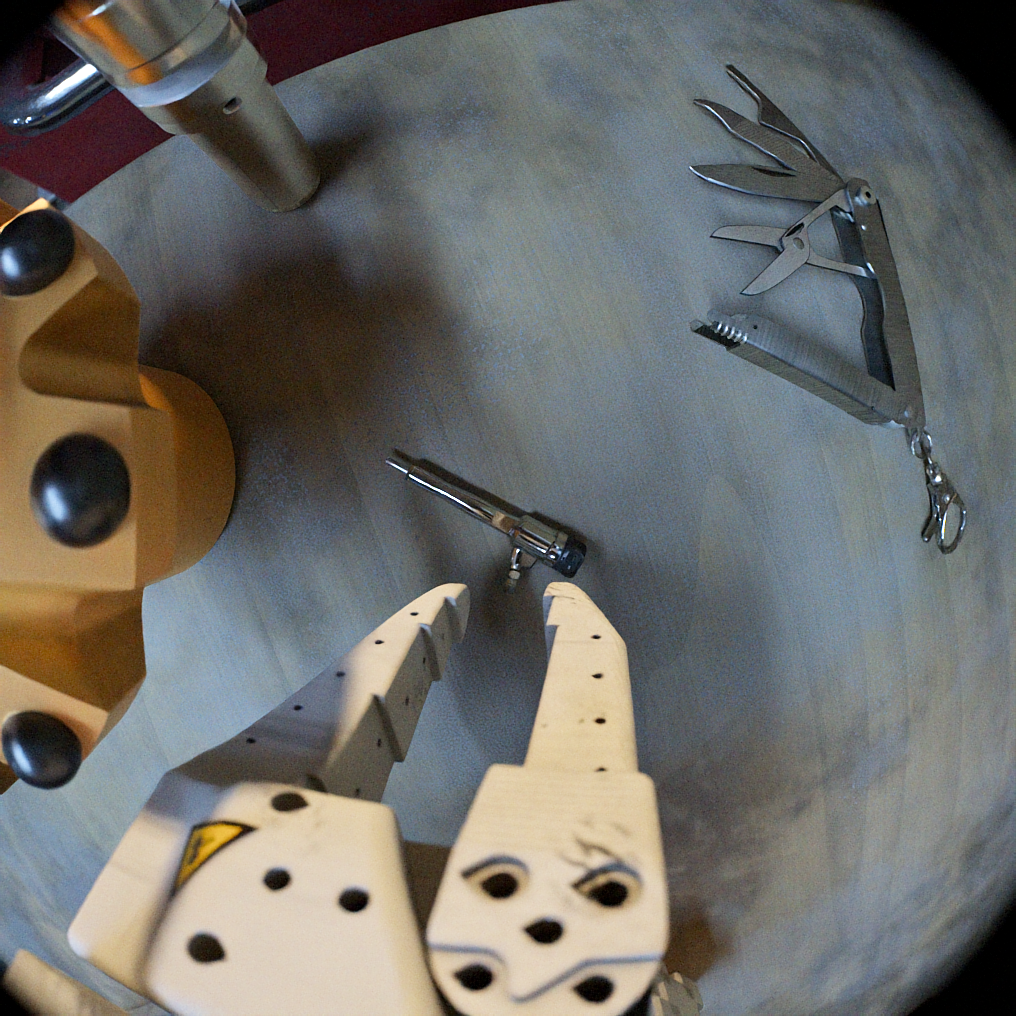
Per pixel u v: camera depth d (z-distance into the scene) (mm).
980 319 134
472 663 149
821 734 149
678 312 138
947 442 139
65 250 53
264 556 147
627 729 79
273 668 151
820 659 147
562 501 144
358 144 135
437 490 139
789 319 137
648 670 148
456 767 152
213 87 73
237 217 138
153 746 155
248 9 123
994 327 134
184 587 149
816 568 144
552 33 129
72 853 163
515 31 129
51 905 168
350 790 82
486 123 134
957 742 149
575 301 139
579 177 135
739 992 163
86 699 62
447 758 152
